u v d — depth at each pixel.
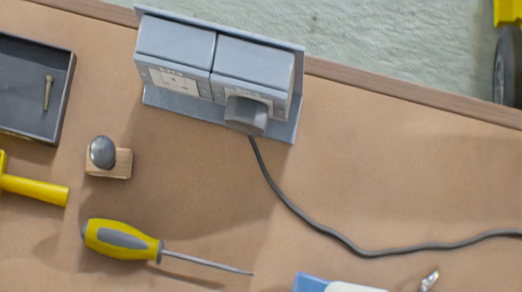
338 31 2.381
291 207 1.352
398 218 1.344
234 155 1.377
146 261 1.359
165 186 1.376
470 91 2.330
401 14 2.377
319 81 1.387
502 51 2.199
